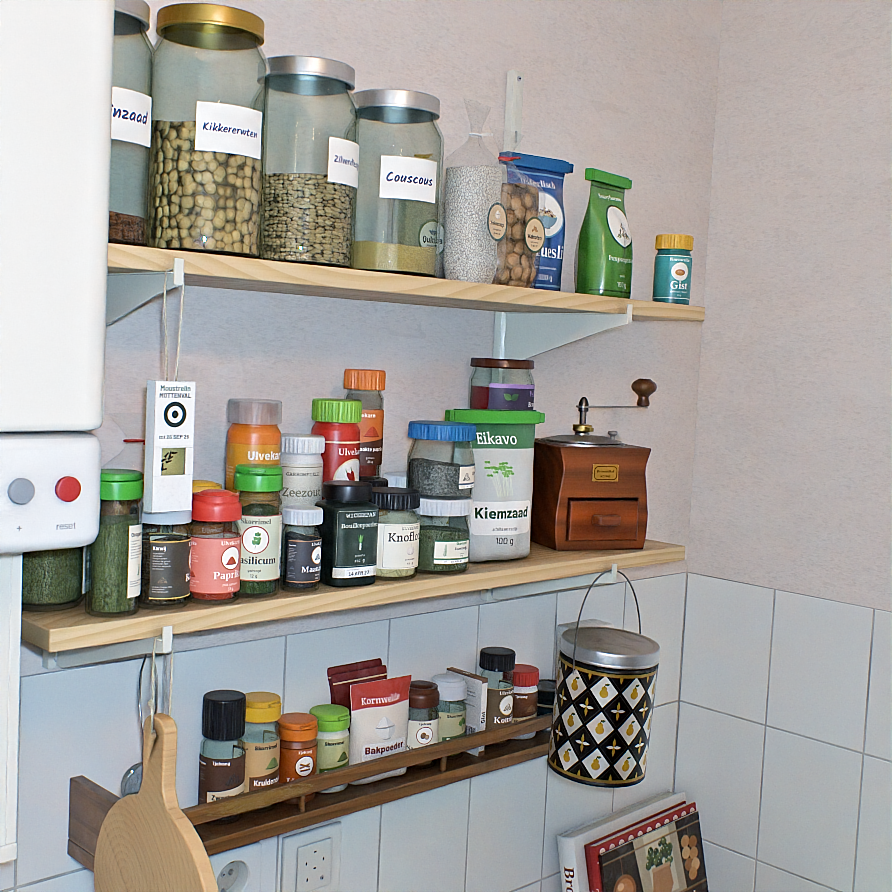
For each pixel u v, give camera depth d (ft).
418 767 4.563
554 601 5.312
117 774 3.872
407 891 4.833
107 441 3.753
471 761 4.658
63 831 3.758
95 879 3.456
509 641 5.128
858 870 5.372
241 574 3.471
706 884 5.808
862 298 5.319
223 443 4.050
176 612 3.253
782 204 5.594
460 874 5.041
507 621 5.108
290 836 4.366
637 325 5.563
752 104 5.699
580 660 4.395
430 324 4.660
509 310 4.650
